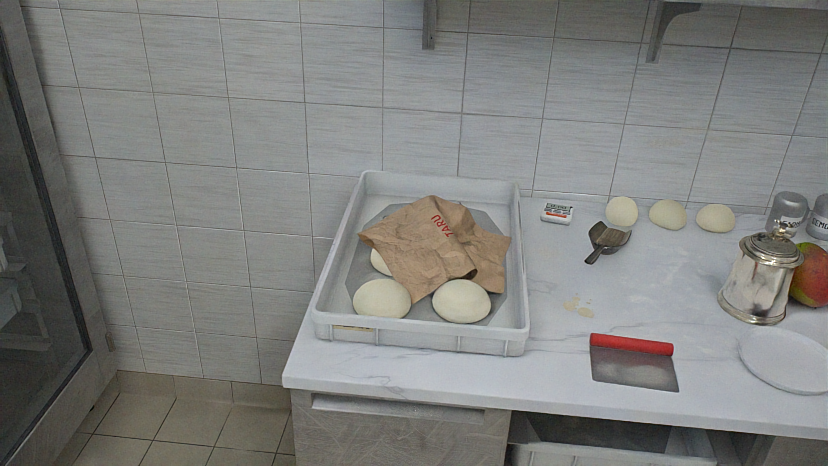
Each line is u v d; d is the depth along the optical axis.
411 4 1.558
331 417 1.233
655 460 1.302
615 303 1.373
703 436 1.365
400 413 1.219
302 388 1.174
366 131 1.735
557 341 1.265
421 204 1.515
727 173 1.694
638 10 1.514
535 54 1.589
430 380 1.164
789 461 1.174
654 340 1.276
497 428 1.204
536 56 1.591
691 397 1.149
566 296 1.388
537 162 1.732
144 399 2.307
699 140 1.657
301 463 1.308
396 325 1.195
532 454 1.328
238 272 2.014
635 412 1.124
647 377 1.186
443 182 1.697
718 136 1.647
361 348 1.230
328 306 1.312
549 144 1.703
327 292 1.320
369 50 1.624
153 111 1.767
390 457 1.273
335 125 1.735
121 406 2.276
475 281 1.396
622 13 1.521
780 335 1.288
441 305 1.280
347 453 1.280
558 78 1.612
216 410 2.274
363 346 1.235
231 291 2.055
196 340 2.177
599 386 1.165
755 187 1.706
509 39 1.576
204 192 1.881
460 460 1.258
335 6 1.578
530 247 1.548
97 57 1.704
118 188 1.902
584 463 1.336
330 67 1.656
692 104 1.612
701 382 1.182
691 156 1.681
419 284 1.359
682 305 1.375
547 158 1.723
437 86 1.653
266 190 1.857
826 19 1.484
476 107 1.671
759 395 1.159
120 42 1.677
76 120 1.803
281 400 2.278
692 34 1.529
